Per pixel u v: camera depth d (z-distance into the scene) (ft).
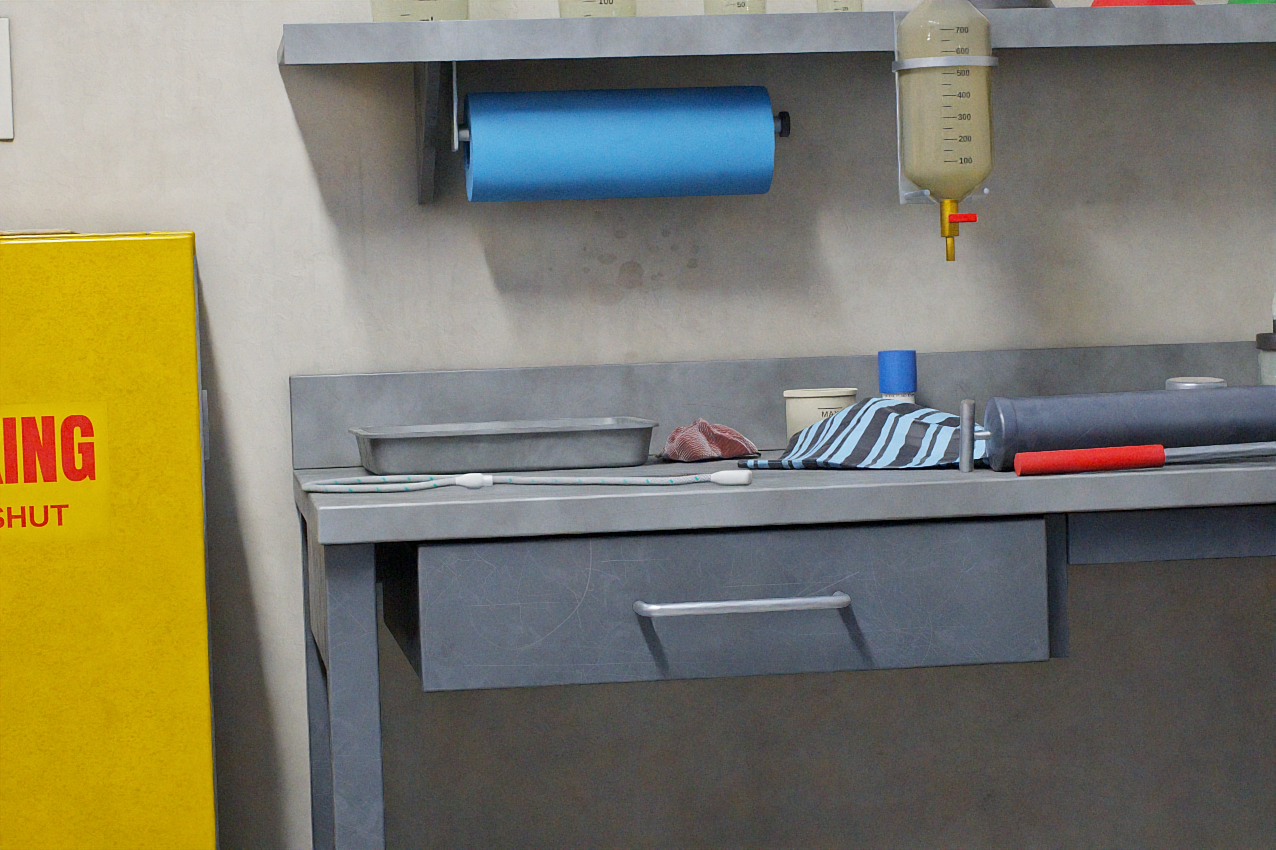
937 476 8.473
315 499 8.380
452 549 8.140
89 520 8.313
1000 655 8.349
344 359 10.027
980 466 8.784
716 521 8.212
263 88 9.963
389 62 9.966
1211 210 10.403
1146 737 10.434
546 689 10.153
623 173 9.613
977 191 9.314
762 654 8.261
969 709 10.348
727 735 10.239
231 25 9.943
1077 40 9.557
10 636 8.296
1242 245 10.421
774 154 10.195
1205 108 10.388
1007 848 10.381
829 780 10.291
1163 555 8.466
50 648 8.312
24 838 8.319
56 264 8.280
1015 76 10.296
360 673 8.164
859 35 9.464
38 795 8.320
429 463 9.342
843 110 10.222
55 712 8.319
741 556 8.244
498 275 10.086
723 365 10.143
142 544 8.335
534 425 9.962
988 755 10.362
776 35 9.429
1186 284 10.400
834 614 8.284
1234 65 10.397
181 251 8.323
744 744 10.248
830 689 10.281
